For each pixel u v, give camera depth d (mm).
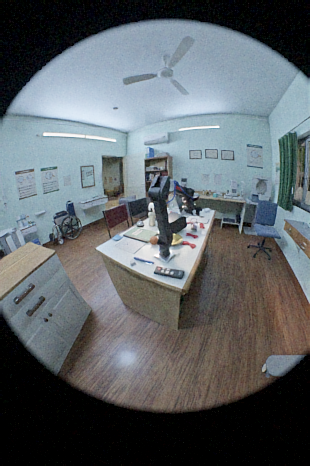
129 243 840
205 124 2461
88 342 480
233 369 310
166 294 571
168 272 542
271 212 1605
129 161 3722
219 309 897
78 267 1409
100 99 1339
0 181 645
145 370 370
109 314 827
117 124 2696
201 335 659
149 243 848
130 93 1402
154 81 1151
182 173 3206
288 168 1199
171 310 618
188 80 1125
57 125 1413
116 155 3447
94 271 1403
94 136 2488
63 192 2088
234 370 301
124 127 3022
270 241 1957
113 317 804
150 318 841
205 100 1692
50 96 677
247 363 317
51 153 1546
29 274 321
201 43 409
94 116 1888
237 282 1200
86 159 2499
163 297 595
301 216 985
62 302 511
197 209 843
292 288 795
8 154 669
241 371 277
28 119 765
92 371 267
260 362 283
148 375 334
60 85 600
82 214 2703
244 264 1492
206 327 730
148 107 2040
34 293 313
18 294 210
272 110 1289
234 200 2309
